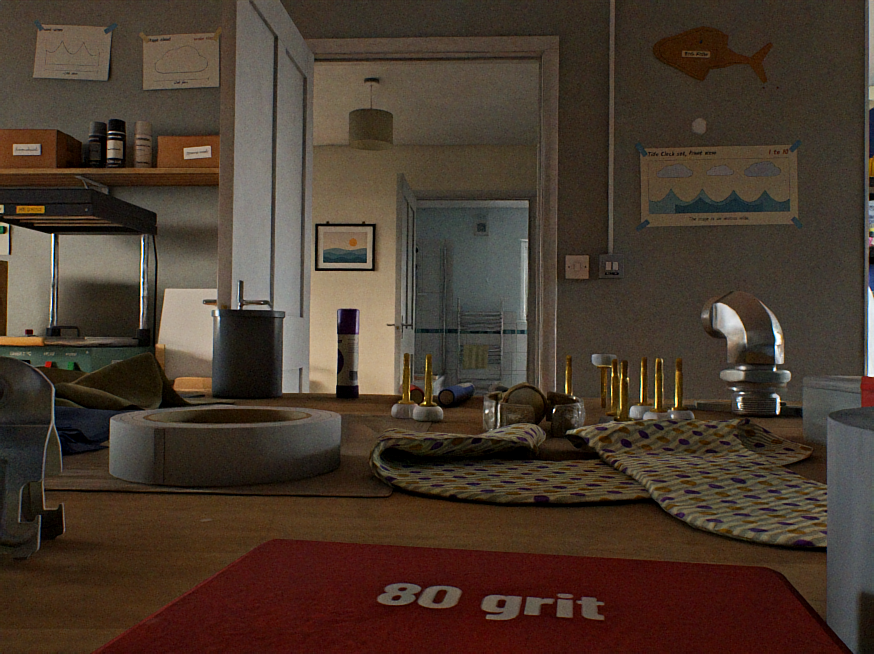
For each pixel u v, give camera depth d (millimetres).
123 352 2632
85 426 514
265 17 2352
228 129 2084
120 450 353
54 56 3060
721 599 124
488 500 314
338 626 110
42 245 3050
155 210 3023
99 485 339
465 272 8769
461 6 2961
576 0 2933
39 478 232
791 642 106
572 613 117
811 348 2852
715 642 106
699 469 359
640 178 2905
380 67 4284
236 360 838
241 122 2138
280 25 2517
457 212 8788
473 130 5547
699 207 2886
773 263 2867
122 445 351
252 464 343
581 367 2905
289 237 2710
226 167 2082
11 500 230
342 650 102
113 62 3046
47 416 239
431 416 615
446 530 270
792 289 2861
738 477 343
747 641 106
